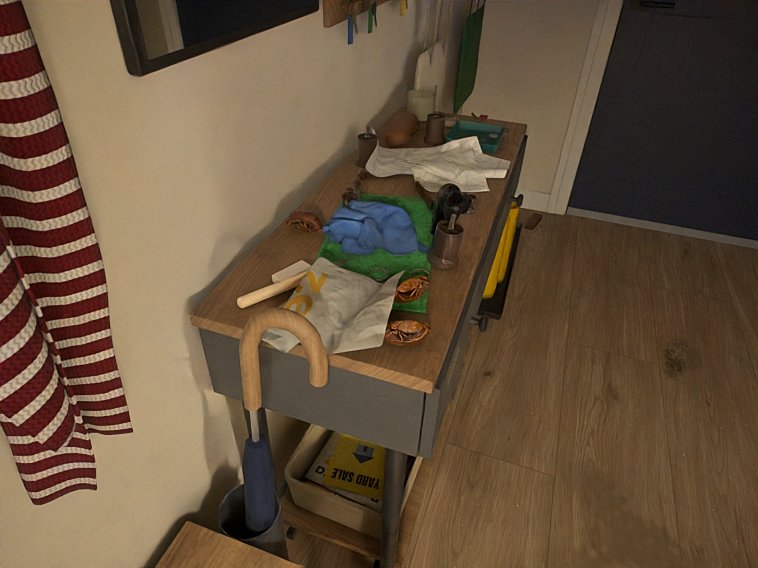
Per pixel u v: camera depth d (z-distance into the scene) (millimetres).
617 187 2443
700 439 1526
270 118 834
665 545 1268
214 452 906
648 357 1796
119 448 664
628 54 2129
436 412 658
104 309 501
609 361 1775
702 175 2297
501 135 1198
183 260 703
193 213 700
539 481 1400
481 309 1975
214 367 768
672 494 1380
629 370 1744
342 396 703
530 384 1680
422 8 1492
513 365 1747
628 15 2056
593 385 1685
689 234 2446
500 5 2186
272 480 784
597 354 1801
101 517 661
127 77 544
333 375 684
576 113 2307
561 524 1305
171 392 744
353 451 1225
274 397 759
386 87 1346
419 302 724
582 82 2229
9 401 378
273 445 1158
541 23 2172
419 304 720
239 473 1022
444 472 1414
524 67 2288
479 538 1270
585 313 1980
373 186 1018
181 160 653
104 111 526
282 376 724
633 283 2145
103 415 575
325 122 1037
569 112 2329
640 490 1387
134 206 595
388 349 653
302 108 931
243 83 743
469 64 1996
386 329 644
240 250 837
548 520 1312
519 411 1590
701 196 2340
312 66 931
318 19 913
